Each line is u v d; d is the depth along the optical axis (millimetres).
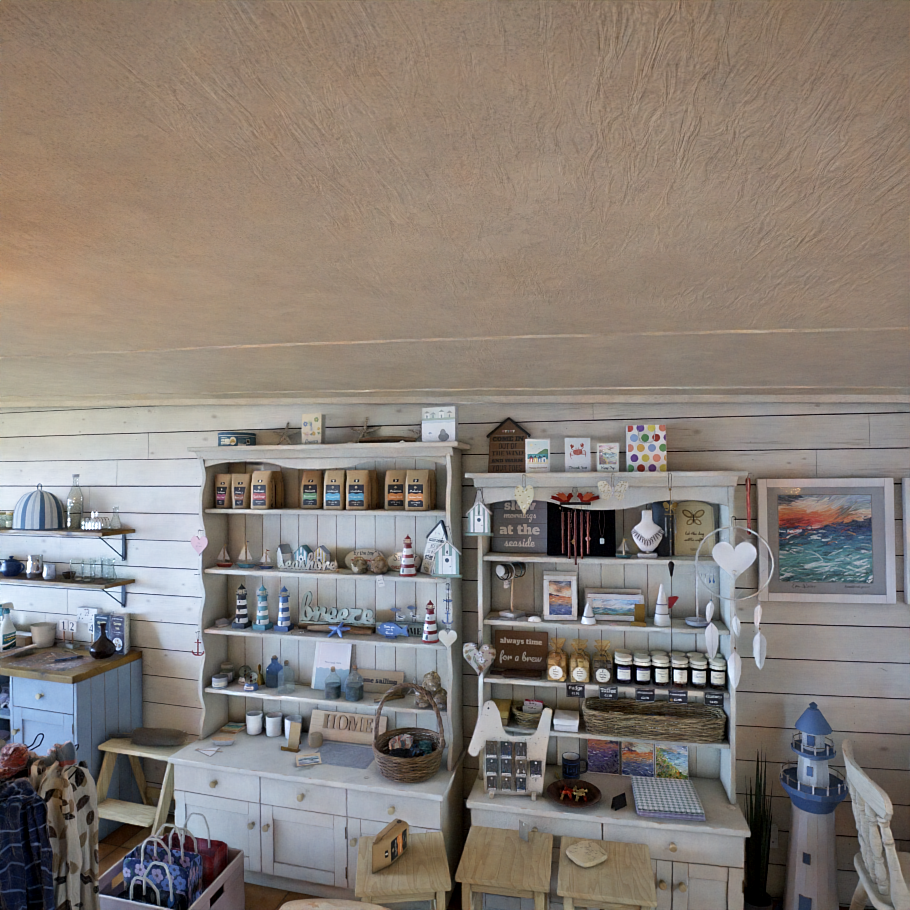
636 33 494
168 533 3260
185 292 1274
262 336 1685
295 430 3101
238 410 3186
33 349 1917
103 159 718
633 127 634
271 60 539
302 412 3096
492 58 533
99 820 2836
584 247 978
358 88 580
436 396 2895
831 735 2458
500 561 2804
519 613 2655
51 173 752
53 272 1146
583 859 2094
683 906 2206
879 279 1071
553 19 482
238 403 3153
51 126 644
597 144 670
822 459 2513
